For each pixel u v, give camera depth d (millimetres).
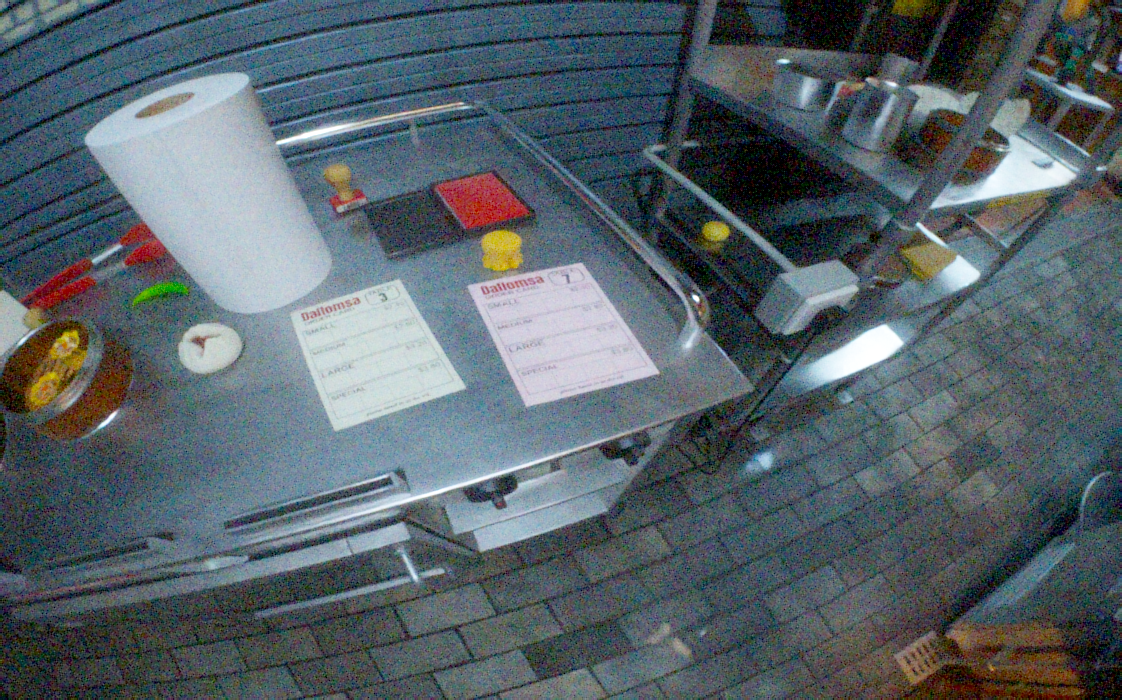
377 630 958
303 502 296
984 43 716
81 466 321
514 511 711
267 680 849
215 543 296
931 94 649
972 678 818
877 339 1230
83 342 341
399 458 343
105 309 424
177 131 235
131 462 328
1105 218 2200
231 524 287
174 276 450
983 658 742
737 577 1050
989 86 293
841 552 1078
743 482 1196
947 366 1419
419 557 552
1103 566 626
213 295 398
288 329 409
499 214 480
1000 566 1014
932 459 1223
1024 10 204
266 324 412
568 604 1014
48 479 309
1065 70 1447
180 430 348
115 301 430
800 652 926
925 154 539
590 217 500
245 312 418
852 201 1039
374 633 953
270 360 390
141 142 227
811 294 554
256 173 307
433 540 516
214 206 300
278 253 374
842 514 1139
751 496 1174
